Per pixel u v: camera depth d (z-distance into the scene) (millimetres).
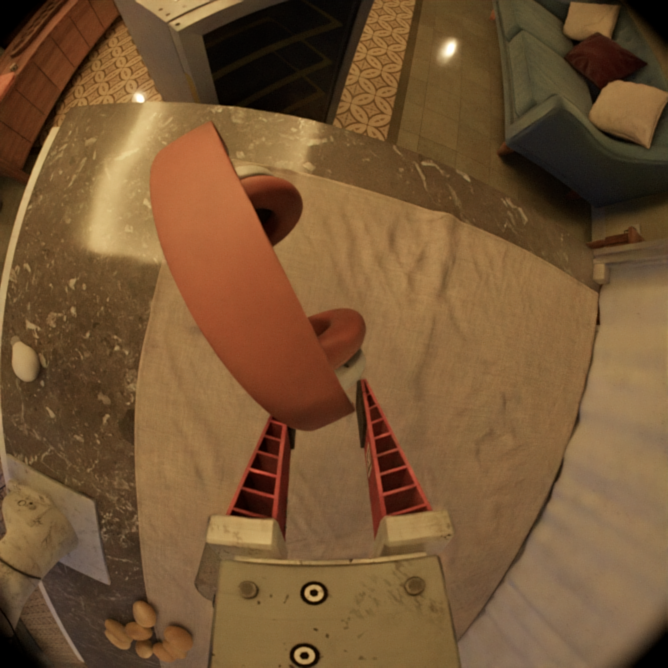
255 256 94
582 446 551
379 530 96
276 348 104
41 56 529
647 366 426
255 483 120
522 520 588
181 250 92
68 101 903
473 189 508
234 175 92
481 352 528
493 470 554
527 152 1105
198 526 467
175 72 453
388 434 133
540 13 866
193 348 451
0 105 476
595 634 263
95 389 426
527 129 962
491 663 455
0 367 379
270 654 52
